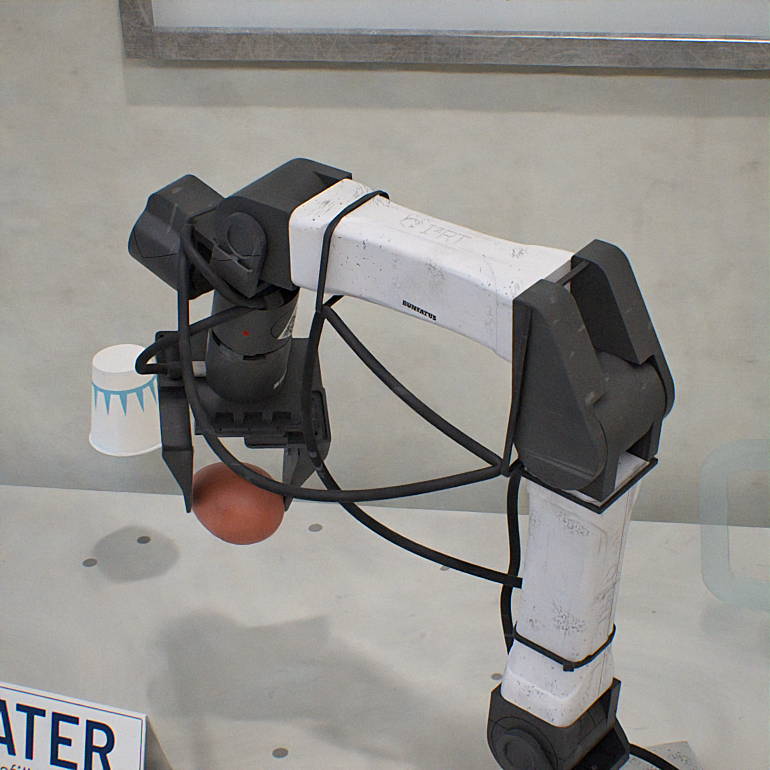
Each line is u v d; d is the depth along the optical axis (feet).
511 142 6.215
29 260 6.707
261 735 5.845
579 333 4.462
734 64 5.899
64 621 6.329
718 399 6.491
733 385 6.458
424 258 4.630
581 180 6.231
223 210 4.881
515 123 6.184
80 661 6.165
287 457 5.448
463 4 6.002
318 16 6.099
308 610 6.305
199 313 6.684
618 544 4.776
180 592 6.417
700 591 6.263
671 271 6.316
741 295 6.311
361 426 6.772
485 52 6.019
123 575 6.506
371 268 4.729
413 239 4.670
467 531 6.591
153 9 6.182
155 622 6.300
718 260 6.271
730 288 6.307
